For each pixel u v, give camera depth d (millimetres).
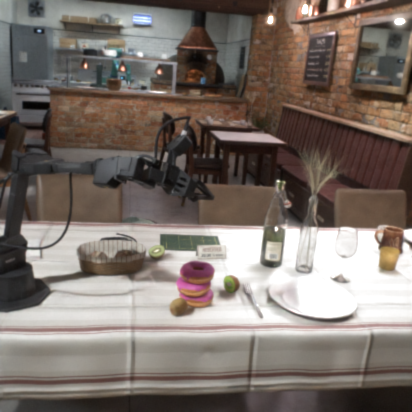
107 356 1230
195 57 9840
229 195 2516
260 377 1320
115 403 2073
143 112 7841
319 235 2119
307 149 5639
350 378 1365
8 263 1342
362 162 4345
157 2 7355
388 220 2669
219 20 11357
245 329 1296
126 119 7844
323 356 1329
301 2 6523
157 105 7845
